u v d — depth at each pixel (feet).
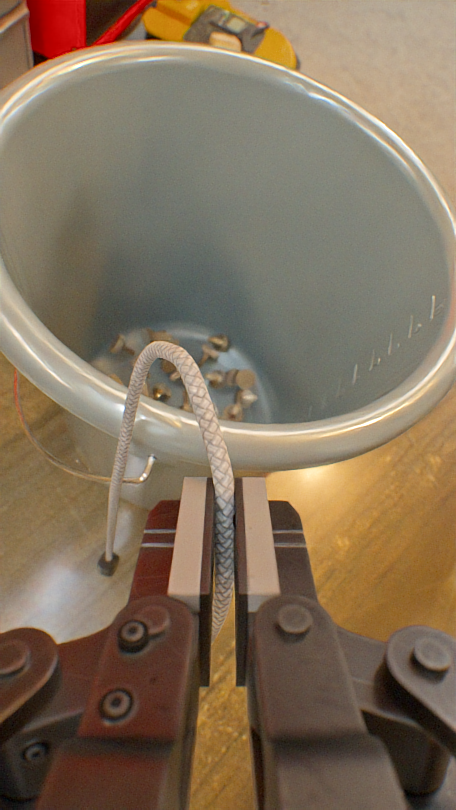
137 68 1.015
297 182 1.258
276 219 1.360
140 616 0.240
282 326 1.588
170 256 1.501
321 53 7.855
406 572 1.614
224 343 1.721
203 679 0.292
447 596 1.612
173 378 1.645
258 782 0.238
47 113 0.929
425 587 1.607
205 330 1.791
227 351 1.800
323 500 1.652
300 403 1.548
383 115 7.530
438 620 1.571
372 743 0.179
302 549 0.316
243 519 0.322
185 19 6.043
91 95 0.994
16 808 0.226
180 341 1.775
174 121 1.148
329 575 1.548
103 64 0.972
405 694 0.216
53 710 0.219
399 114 7.647
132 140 1.140
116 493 0.711
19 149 0.891
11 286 0.714
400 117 7.618
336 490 1.679
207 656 0.284
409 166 1.066
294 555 0.311
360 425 0.743
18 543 1.376
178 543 0.300
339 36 8.210
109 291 1.491
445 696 0.211
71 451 1.520
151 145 1.176
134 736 0.193
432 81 8.312
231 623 1.420
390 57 8.317
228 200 1.351
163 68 1.041
